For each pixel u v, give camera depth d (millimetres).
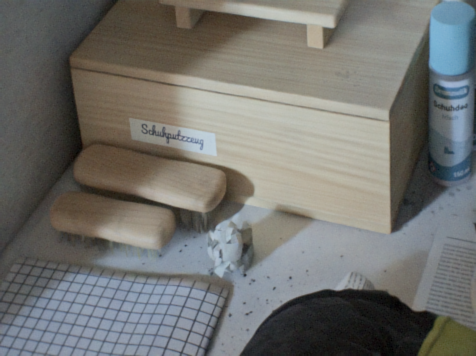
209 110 1054
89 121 1126
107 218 1037
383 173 1003
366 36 1073
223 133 1060
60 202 1063
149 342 939
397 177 1032
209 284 993
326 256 1019
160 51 1089
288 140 1031
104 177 1076
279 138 1035
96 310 981
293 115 1016
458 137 1055
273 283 997
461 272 960
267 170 1058
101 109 1111
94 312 979
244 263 1005
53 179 1145
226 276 1010
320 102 997
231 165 1074
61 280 1018
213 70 1051
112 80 1088
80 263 1044
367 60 1039
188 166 1073
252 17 1124
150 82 1069
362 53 1049
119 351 938
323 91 1004
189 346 934
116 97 1096
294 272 1006
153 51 1090
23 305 996
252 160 1060
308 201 1055
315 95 1000
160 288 995
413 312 851
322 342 802
